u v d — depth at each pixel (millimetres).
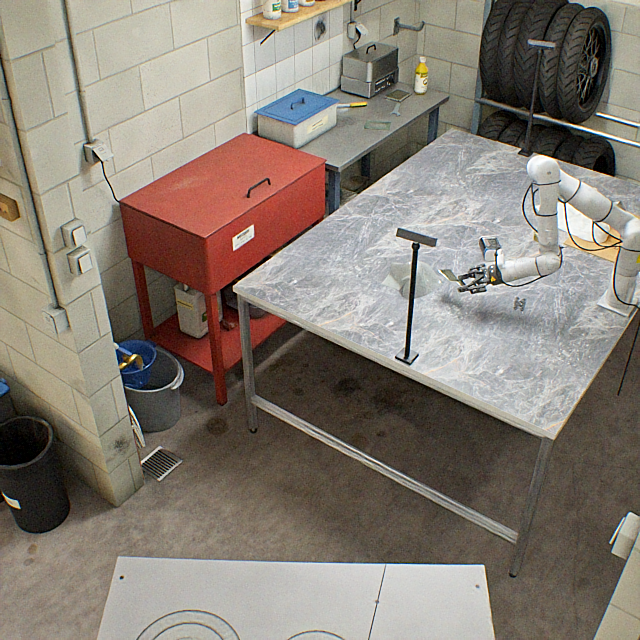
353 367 3774
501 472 3254
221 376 3469
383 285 2971
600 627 1713
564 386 2531
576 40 3698
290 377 3720
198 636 1765
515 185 3589
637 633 1649
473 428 3454
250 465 3290
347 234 3255
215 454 3338
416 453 3341
